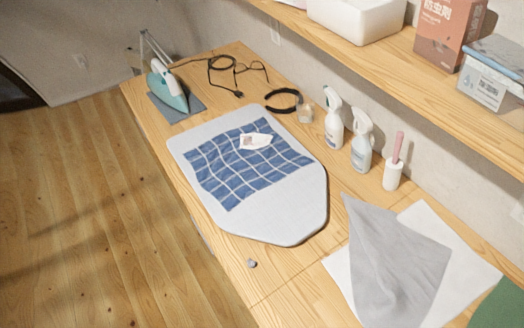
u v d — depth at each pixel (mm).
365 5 825
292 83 1430
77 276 1696
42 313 1586
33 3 2330
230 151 1097
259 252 887
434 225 948
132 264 1749
